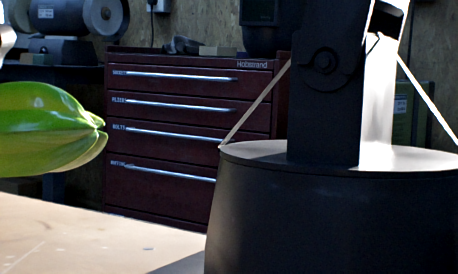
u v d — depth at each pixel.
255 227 0.353
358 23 0.339
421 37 2.411
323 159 0.356
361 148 0.353
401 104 2.077
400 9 0.399
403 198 0.340
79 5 2.651
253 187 0.356
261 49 2.324
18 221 0.597
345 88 0.350
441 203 0.348
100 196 3.306
